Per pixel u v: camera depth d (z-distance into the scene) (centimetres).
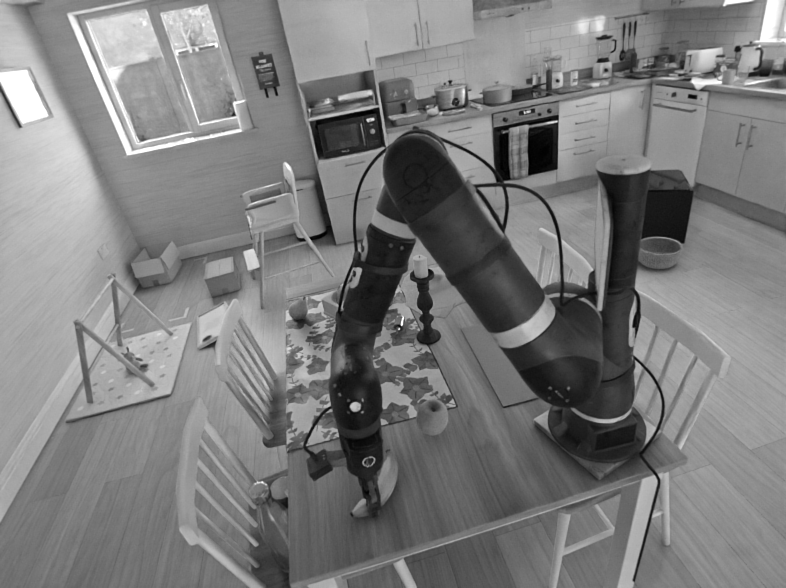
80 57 339.2
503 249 63.3
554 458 98.3
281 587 111.7
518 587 144.4
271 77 371.9
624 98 389.1
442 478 98.4
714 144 340.7
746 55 331.2
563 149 399.7
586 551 150.6
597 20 409.8
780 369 204.4
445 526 88.9
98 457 222.1
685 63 372.1
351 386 76.8
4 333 228.6
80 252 318.0
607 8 406.9
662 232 311.0
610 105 389.4
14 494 207.5
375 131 364.5
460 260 63.3
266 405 165.0
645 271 292.2
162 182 395.7
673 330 122.2
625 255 75.6
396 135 362.4
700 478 166.1
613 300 80.3
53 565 174.2
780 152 291.6
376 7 340.2
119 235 384.3
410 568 154.9
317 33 316.2
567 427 99.8
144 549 175.3
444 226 62.1
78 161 343.9
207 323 314.1
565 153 402.0
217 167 400.0
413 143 61.4
